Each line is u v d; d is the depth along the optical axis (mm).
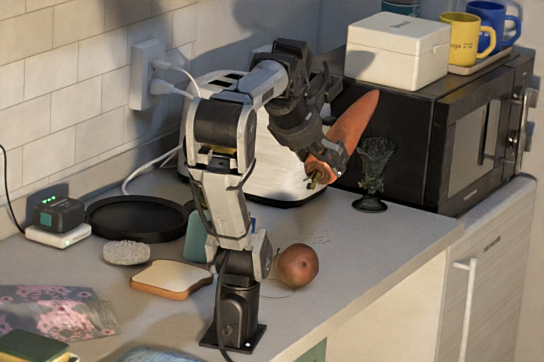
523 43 3372
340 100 3051
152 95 2985
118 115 2948
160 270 2599
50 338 2284
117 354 2333
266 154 2915
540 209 3450
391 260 2742
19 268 2600
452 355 3159
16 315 2406
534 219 3463
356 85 3026
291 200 2931
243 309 2354
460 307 3137
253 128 2170
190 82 2990
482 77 3128
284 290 2591
